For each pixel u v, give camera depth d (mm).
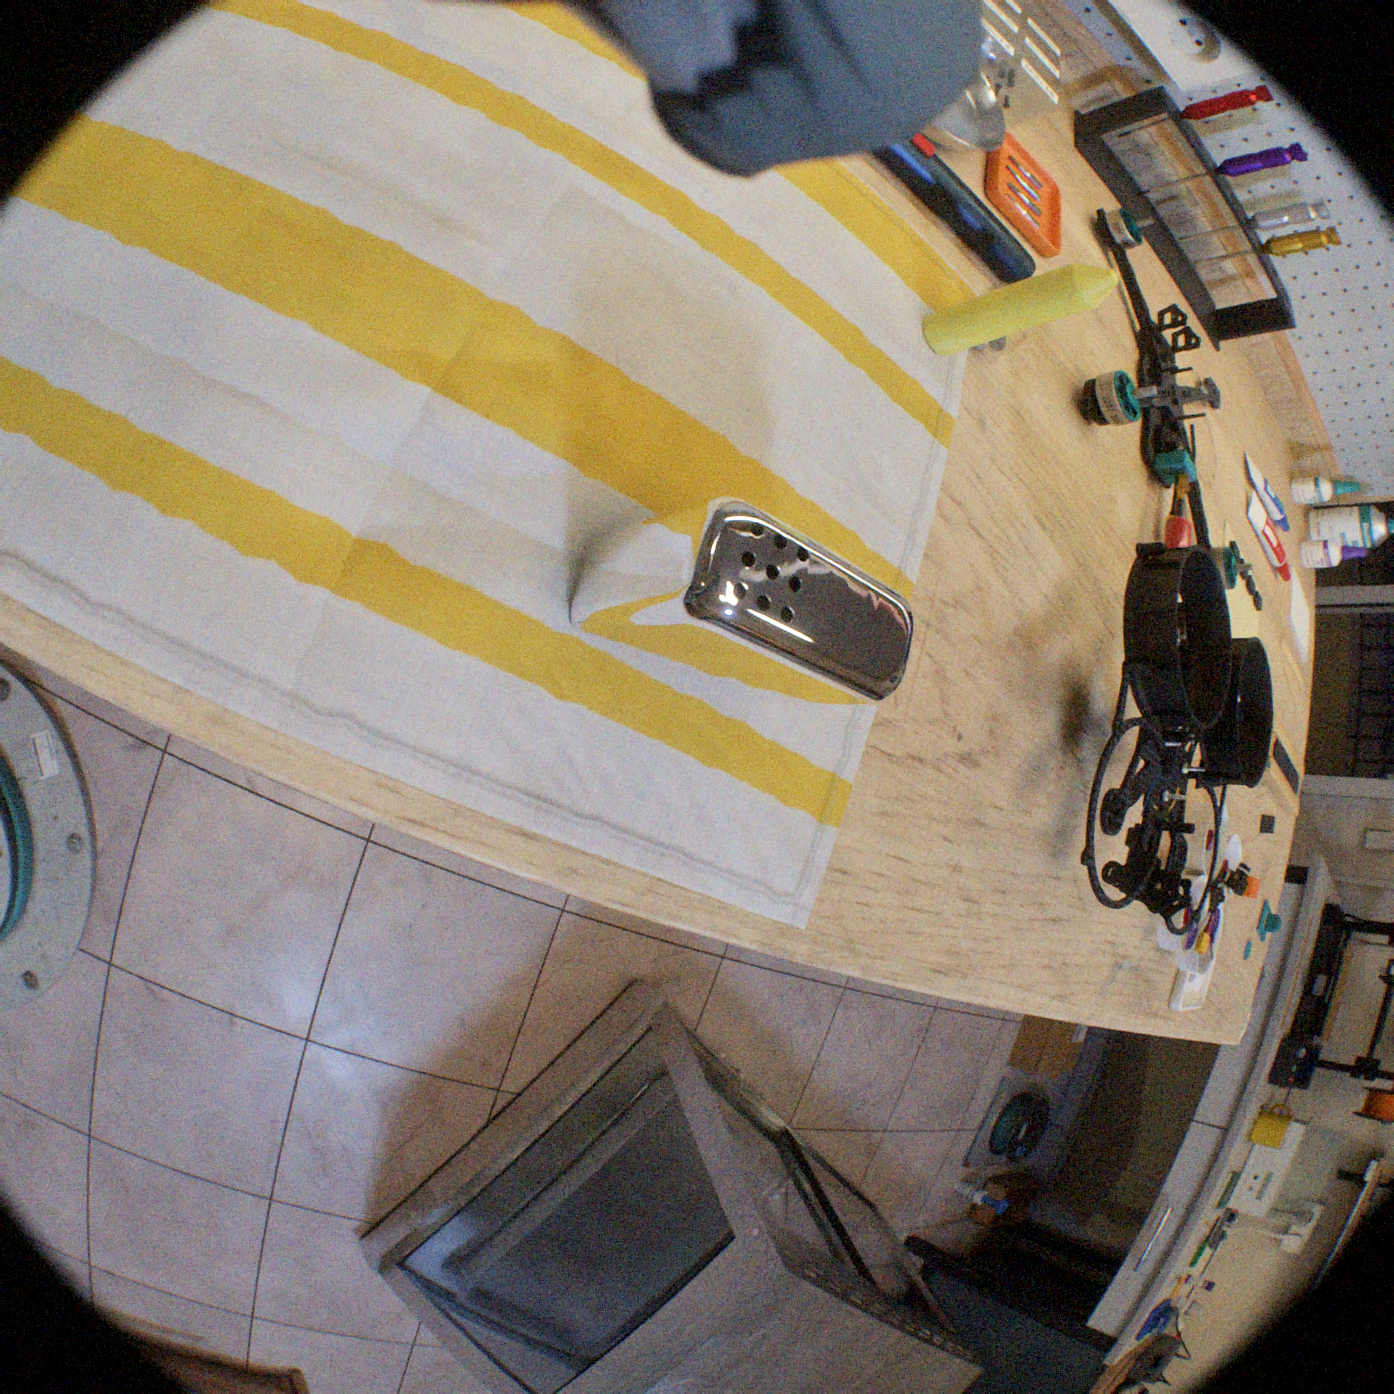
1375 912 1377
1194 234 460
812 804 248
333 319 166
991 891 302
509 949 1082
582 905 1143
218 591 156
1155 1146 1643
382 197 168
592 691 207
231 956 867
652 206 213
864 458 258
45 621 132
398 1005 992
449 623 187
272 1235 851
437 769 186
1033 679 314
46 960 678
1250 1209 1096
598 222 203
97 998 750
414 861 1010
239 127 141
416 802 184
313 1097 915
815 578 166
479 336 187
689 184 219
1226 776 300
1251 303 459
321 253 162
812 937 251
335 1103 933
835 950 256
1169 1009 432
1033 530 315
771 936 242
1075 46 343
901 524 267
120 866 786
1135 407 326
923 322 276
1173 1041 1770
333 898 949
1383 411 484
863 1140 1486
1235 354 529
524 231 191
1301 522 633
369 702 177
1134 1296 1051
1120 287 388
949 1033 1614
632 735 214
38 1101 667
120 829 788
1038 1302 1231
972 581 291
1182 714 253
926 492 275
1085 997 357
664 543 168
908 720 272
